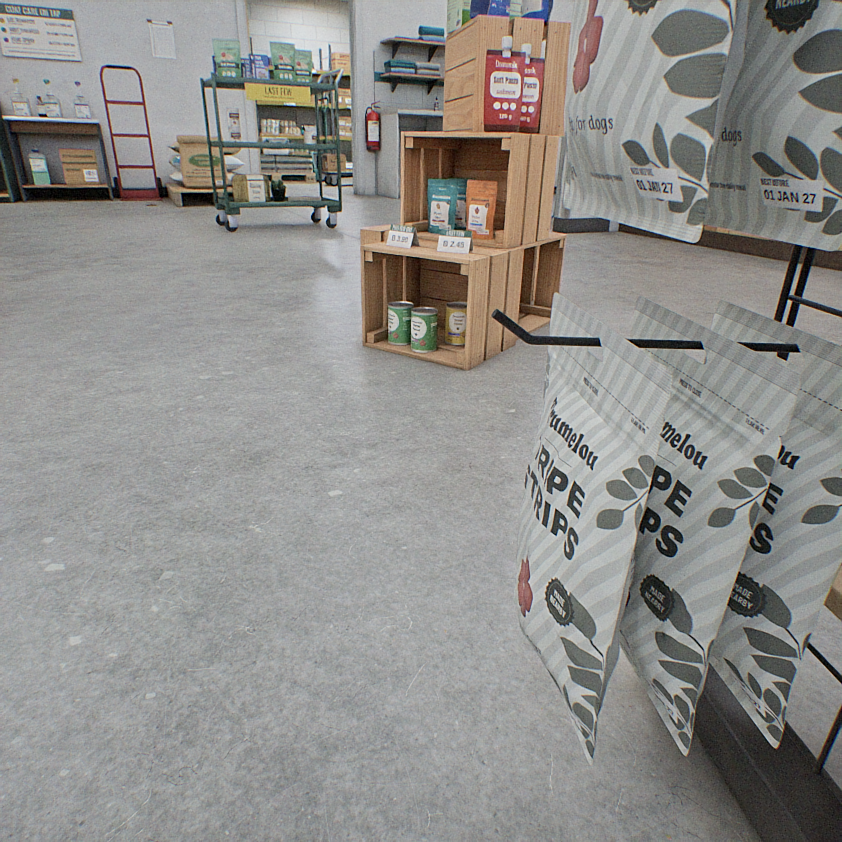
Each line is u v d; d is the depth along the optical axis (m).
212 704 0.603
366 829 0.495
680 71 0.232
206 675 0.635
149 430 1.174
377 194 7.226
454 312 1.655
